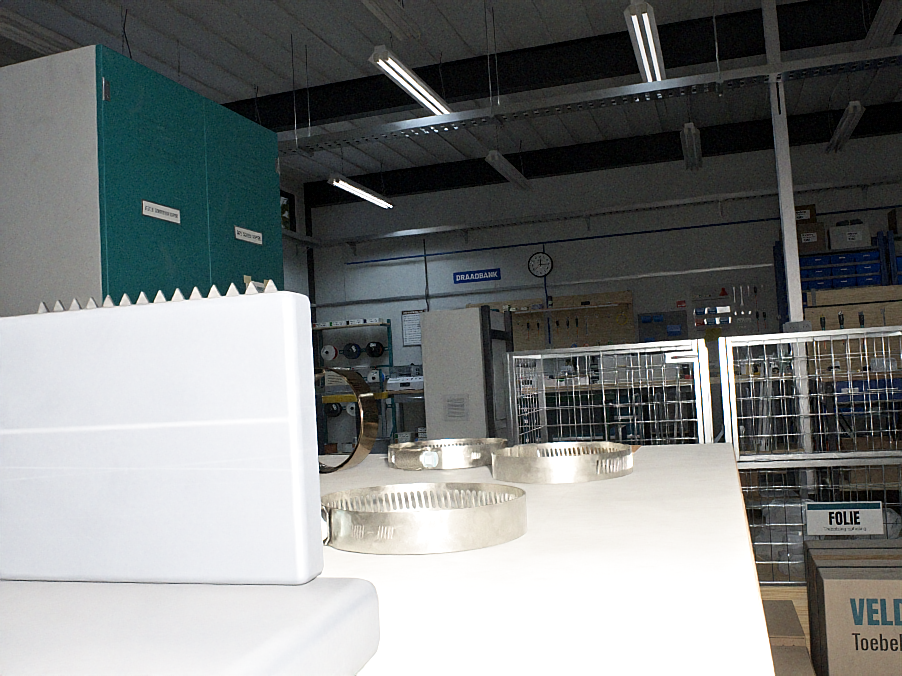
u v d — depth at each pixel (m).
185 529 0.150
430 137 9.133
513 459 0.407
